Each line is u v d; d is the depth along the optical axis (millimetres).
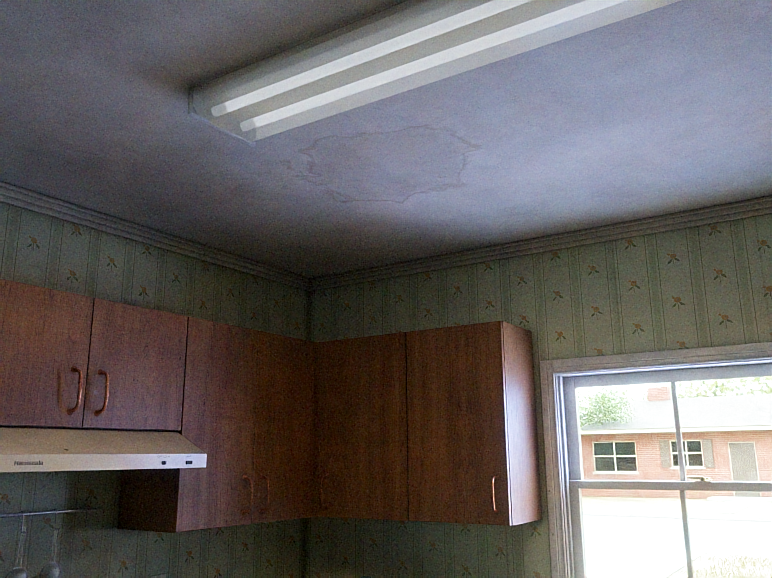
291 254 3206
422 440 2791
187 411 2507
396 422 2872
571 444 2863
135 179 2329
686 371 2679
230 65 1657
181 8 1446
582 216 2730
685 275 2671
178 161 2190
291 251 3159
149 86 1748
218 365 2660
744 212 2589
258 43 1570
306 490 2980
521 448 2707
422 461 2773
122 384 2298
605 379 2839
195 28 1513
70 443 2036
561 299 2920
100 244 2664
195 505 2480
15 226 2394
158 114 1890
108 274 2675
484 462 2631
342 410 3031
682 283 2671
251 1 1426
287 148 2105
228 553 2983
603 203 2591
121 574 2550
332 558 3284
